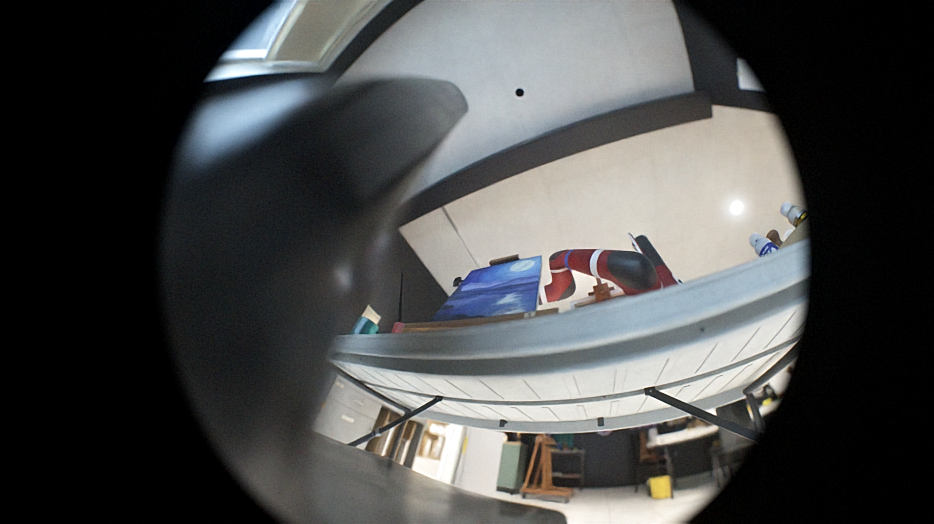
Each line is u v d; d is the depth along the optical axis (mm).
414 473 264
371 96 80
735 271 160
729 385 350
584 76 1292
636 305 225
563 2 911
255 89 808
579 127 1413
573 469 2920
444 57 1383
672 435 1451
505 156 1706
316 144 50
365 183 68
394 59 1412
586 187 1937
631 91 1251
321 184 51
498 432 2024
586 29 1022
